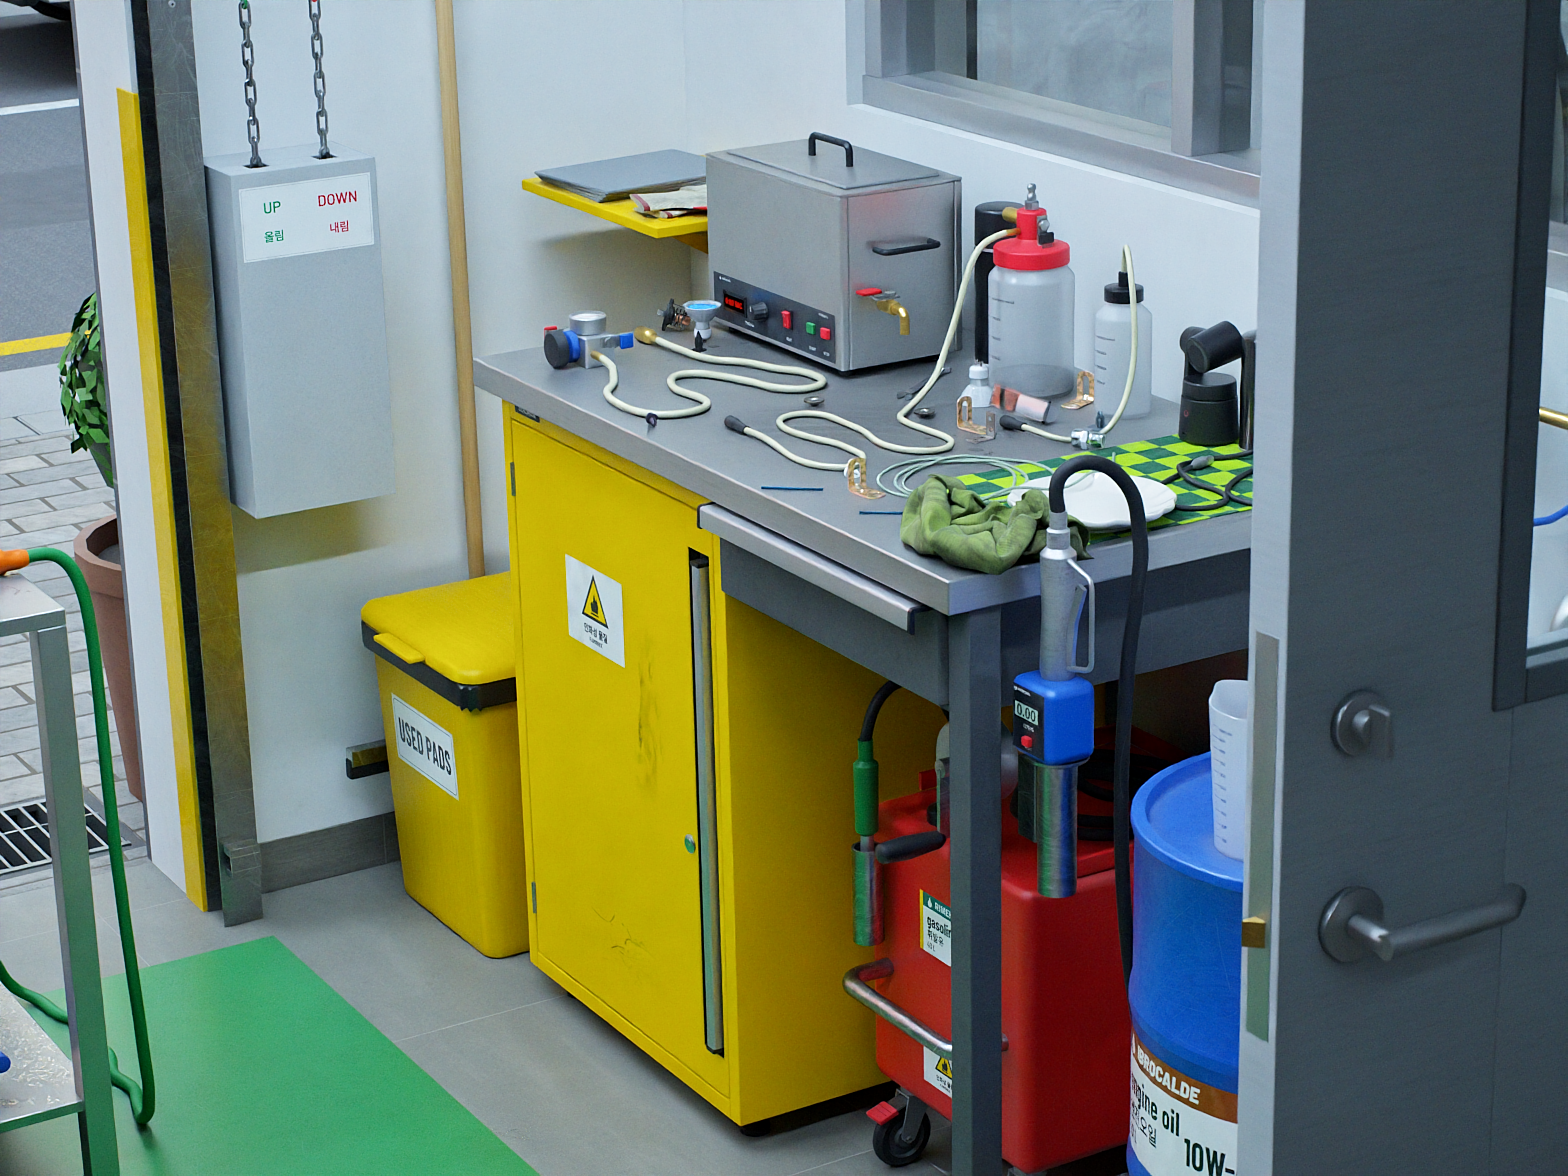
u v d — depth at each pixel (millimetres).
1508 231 2204
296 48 4529
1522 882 2380
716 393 4035
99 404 4981
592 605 4133
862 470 3637
